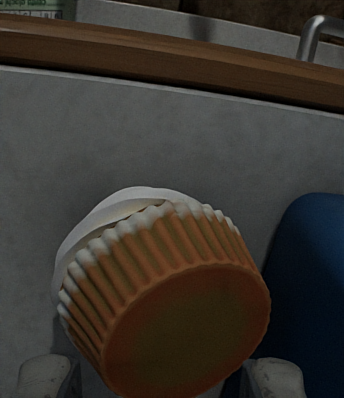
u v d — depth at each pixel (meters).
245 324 0.149
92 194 0.175
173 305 0.133
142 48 0.156
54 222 0.177
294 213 0.179
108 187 0.175
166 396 0.151
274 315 0.184
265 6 0.916
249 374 0.105
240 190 0.184
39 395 0.095
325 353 0.146
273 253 0.190
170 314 0.134
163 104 0.166
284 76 0.168
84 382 0.213
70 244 0.155
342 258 0.148
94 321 0.134
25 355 0.201
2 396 0.210
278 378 0.101
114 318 0.128
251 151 0.178
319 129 0.179
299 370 0.105
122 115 0.165
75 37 0.151
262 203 0.188
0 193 0.169
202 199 0.183
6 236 0.177
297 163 0.183
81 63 0.155
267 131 0.176
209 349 0.148
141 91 0.162
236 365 0.158
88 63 0.155
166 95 0.164
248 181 0.183
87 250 0.145
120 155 0.171
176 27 0.792
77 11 0.756
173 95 0.165
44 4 0.738
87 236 0.150
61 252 0.156
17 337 0.197
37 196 0.172
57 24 0.157
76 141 0.166
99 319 0.133
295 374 0.103
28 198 0.172
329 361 0.143
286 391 0.098
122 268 0.134
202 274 0.132
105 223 0.152
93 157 0.169
